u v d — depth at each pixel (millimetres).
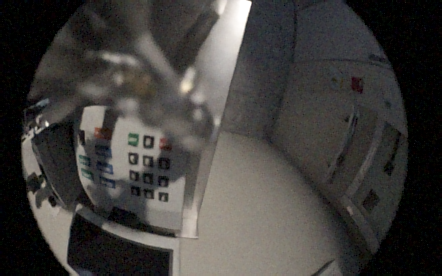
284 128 1036
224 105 171
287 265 177
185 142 83
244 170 623
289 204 428
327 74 501
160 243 141
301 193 509
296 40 731
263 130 1215
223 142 917
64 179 110
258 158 797
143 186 162
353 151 351
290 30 702
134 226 160
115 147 141
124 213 166
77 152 124
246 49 833
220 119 180
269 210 390
